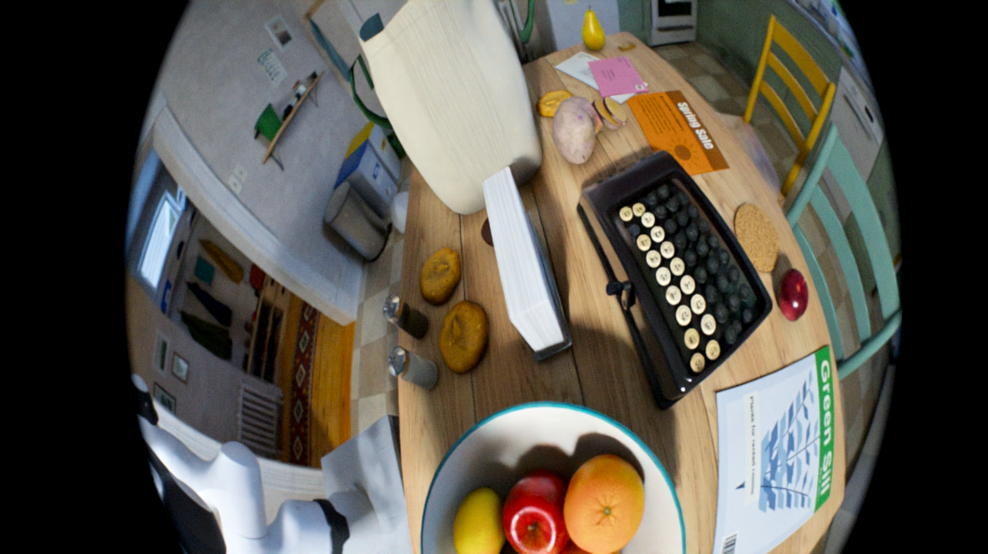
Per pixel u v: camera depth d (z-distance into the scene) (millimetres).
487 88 291
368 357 1438
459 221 460
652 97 414
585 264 340
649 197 253
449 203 407
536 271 214
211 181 503
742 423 182
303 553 203
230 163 649
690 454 204
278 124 942
